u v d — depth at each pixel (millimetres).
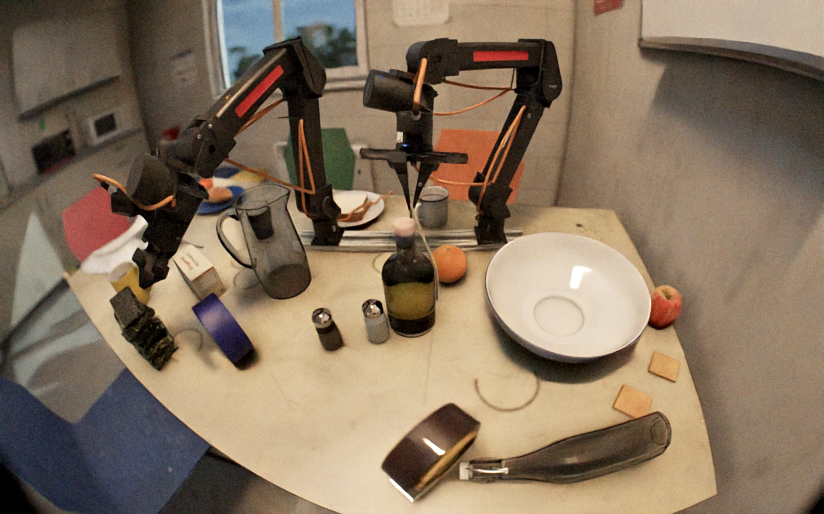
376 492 219
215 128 346
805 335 92
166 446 326
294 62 475
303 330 460
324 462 251
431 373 389
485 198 583
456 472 244
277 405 321
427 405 339
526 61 502
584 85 1167
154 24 1738
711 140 366
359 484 227
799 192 155
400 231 390
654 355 338
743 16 217
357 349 430
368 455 267
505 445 272
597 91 1005
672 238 484
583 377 347
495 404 333
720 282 305
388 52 1509
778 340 138
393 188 1863
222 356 382
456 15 1351
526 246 545
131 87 2035
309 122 543
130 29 1821
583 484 194
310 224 779
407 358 416
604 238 660
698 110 402
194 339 400
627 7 660
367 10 1428
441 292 549
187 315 449
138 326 293
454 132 1299
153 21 1726
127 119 1810
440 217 747
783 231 180
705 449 154
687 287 399
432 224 750
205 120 331
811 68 95
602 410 287
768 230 212
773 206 206
